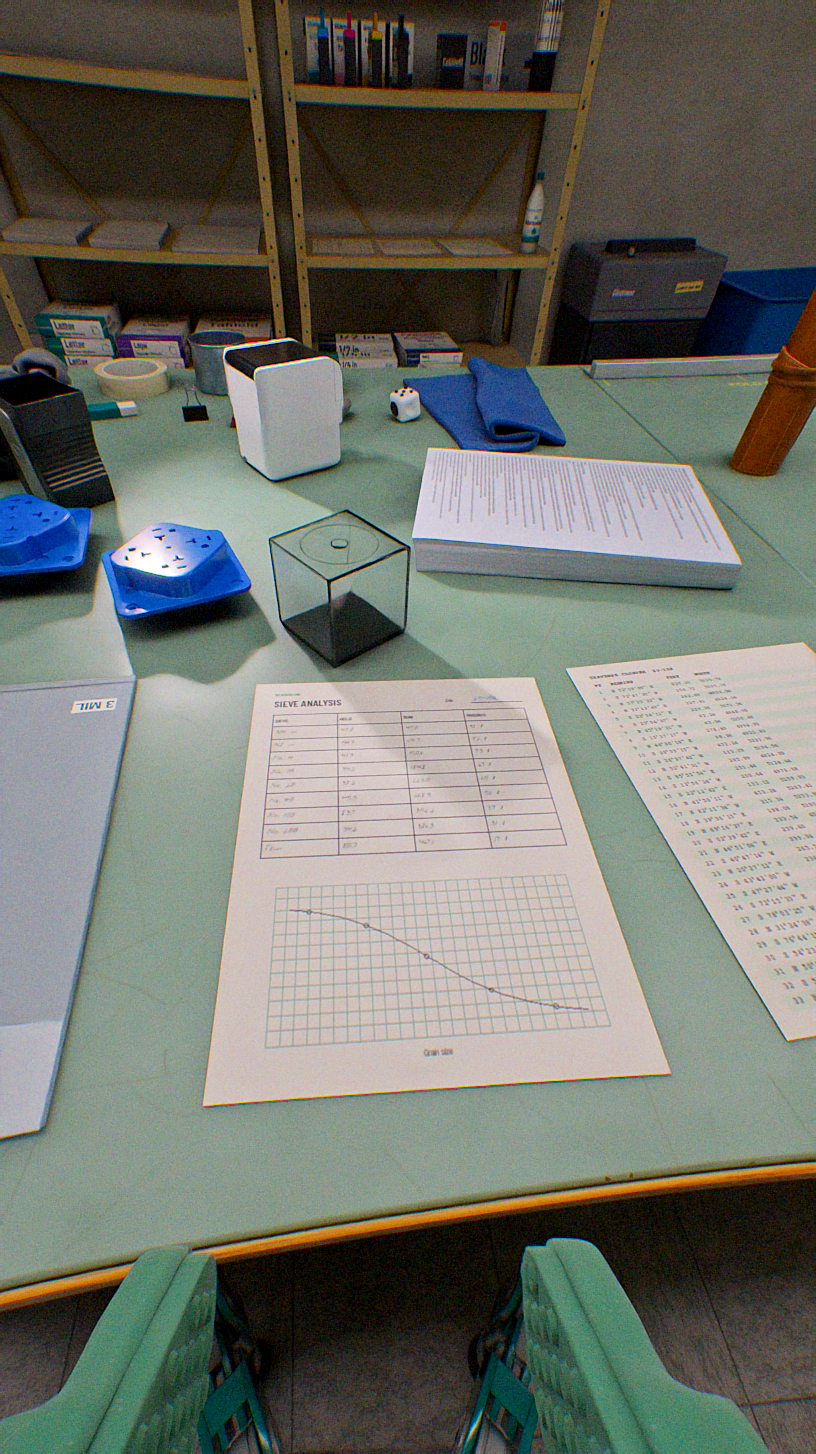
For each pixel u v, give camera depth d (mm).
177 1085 267
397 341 2400
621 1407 61
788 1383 850
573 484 625
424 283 2464
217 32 1964
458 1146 254
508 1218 942
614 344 2360
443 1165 250
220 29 1961
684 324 2343
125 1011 287
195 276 2364
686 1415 59
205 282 2380
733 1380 848
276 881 336
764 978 306
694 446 783
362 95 1769
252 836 355
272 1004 290
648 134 2247
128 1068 271
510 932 319
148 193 2190
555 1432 73
